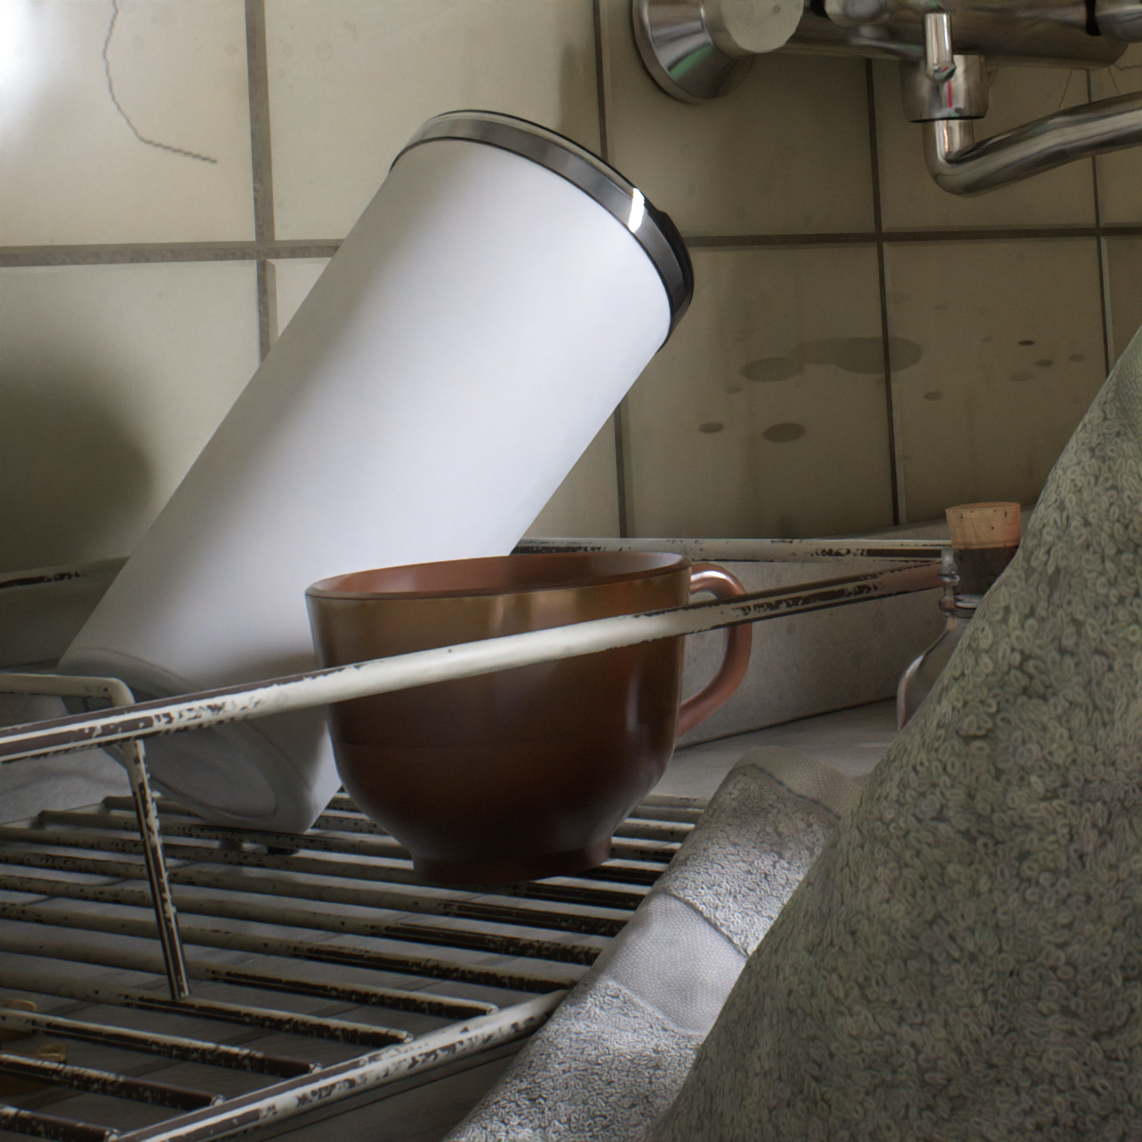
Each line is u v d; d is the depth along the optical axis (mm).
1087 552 282
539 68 942
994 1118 285
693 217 996
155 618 648
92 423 795
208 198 831
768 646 973
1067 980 282
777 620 978
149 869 513
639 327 734
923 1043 288
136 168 812
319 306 708
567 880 725
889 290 1080
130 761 517
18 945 570
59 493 784
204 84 834
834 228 1057
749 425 1009
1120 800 280
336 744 598
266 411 685
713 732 948
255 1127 444
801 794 532
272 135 852
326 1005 607
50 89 792
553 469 714
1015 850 284
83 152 799
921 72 1010
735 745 935
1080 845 282
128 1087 453
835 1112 295
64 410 788
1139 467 279
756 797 532
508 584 653
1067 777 282
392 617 577
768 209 1028
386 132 887
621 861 746
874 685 1016
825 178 1055
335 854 784
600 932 549
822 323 1046
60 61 796
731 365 1004
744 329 1011
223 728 640
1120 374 286
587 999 488
